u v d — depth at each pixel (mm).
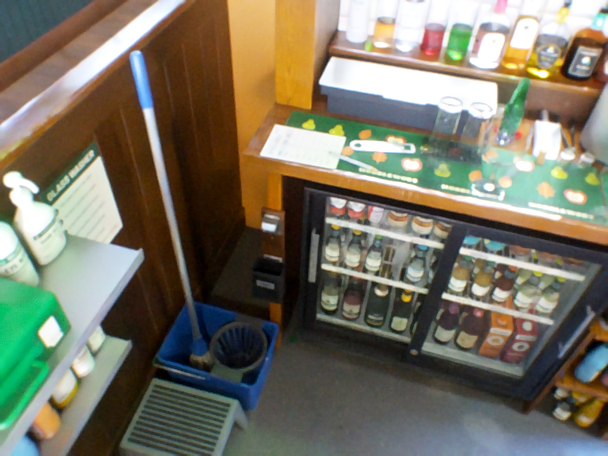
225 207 2251
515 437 1879
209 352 1951
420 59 1546
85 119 1146
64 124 1081
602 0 1406
